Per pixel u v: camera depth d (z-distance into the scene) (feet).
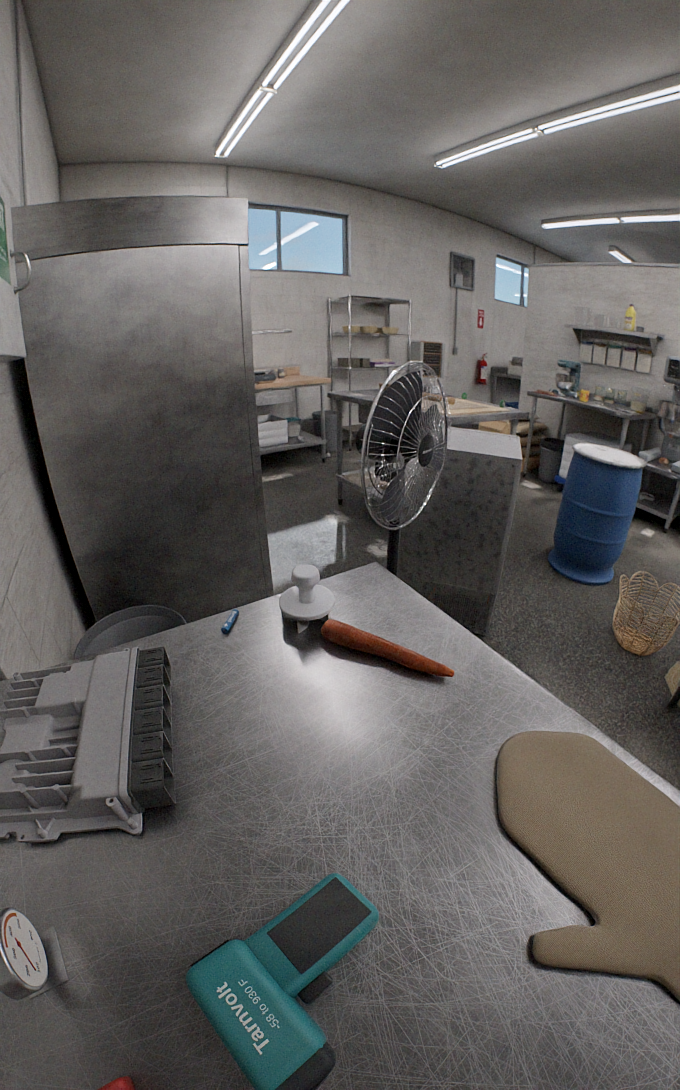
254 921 0.711
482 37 4.017
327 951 0.587
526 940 0.630
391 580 2.046
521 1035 0.450
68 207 2.670
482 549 5.269
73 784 0.872
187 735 1.211
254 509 5.336
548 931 0.625
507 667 1.470
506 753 1.098
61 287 3.019
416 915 0.723
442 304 16.467
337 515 9.980
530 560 7.912
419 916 0.720
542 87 5.095
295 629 1.715
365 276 14.087
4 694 1.267
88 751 0.974
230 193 10.245
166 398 4.138
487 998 0.530
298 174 10.919
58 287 3.002
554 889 0.728
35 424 4.264
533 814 0.903
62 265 2.921
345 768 1.120
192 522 4.932
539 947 0.595
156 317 3.688
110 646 3.835
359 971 0.611
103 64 4.119
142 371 3.866
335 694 1.391
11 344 2.065
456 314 16.999
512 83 5.181
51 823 0.834
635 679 4.802
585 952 0.554
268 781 1.077
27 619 2.643
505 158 8.747
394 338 16.013
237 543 5.406
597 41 3.493
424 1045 0.461
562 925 0.643
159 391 4.062
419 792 1.037
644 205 9.450
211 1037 0.468
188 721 1.263
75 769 0.915
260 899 0.763
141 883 0.761
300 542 8.736
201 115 6.602
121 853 0.825
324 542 8.722
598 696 4.637
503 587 7.073
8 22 2.090
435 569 5.700
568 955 0.559
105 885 0.737
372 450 3.184
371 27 4.043
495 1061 0.415
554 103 5.544
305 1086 0.357
